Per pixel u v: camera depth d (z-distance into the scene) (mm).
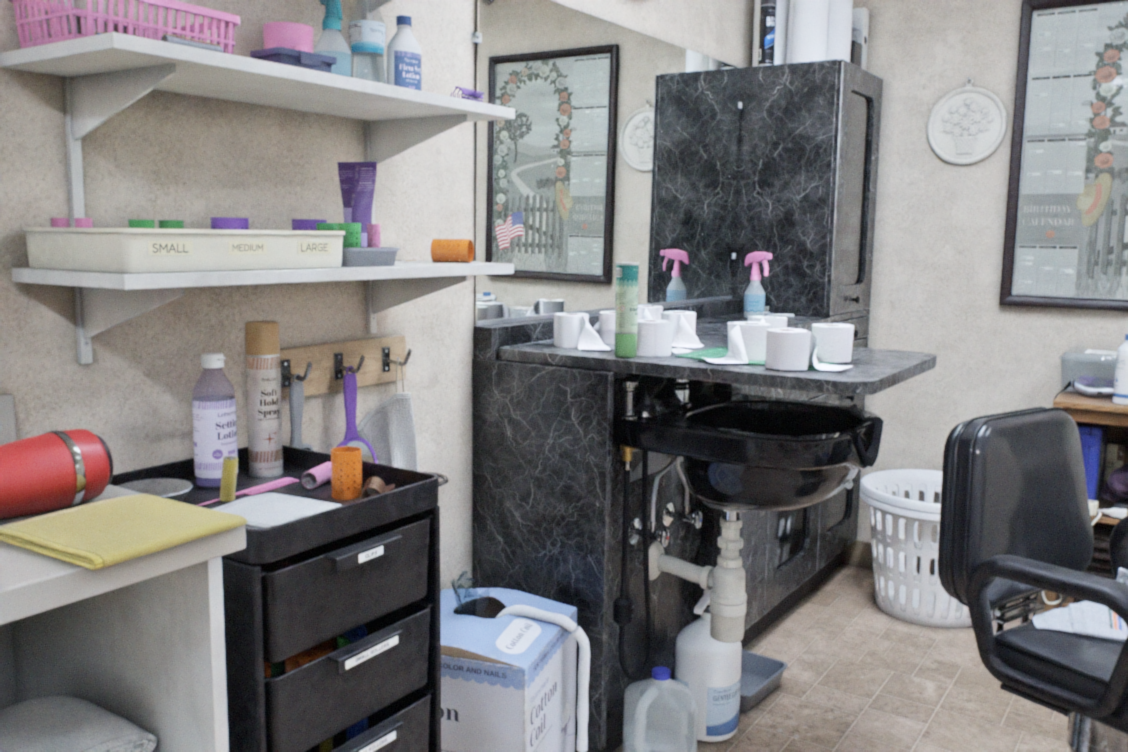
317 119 1731
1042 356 3138
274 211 1670
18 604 858
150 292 1293
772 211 3138
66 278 1226
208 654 1093
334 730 1294
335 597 1272
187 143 1518
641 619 2296
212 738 1107
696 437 1924
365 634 1439
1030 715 2457
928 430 3364
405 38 1790
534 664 1782
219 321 1597
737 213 3206
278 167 1669
